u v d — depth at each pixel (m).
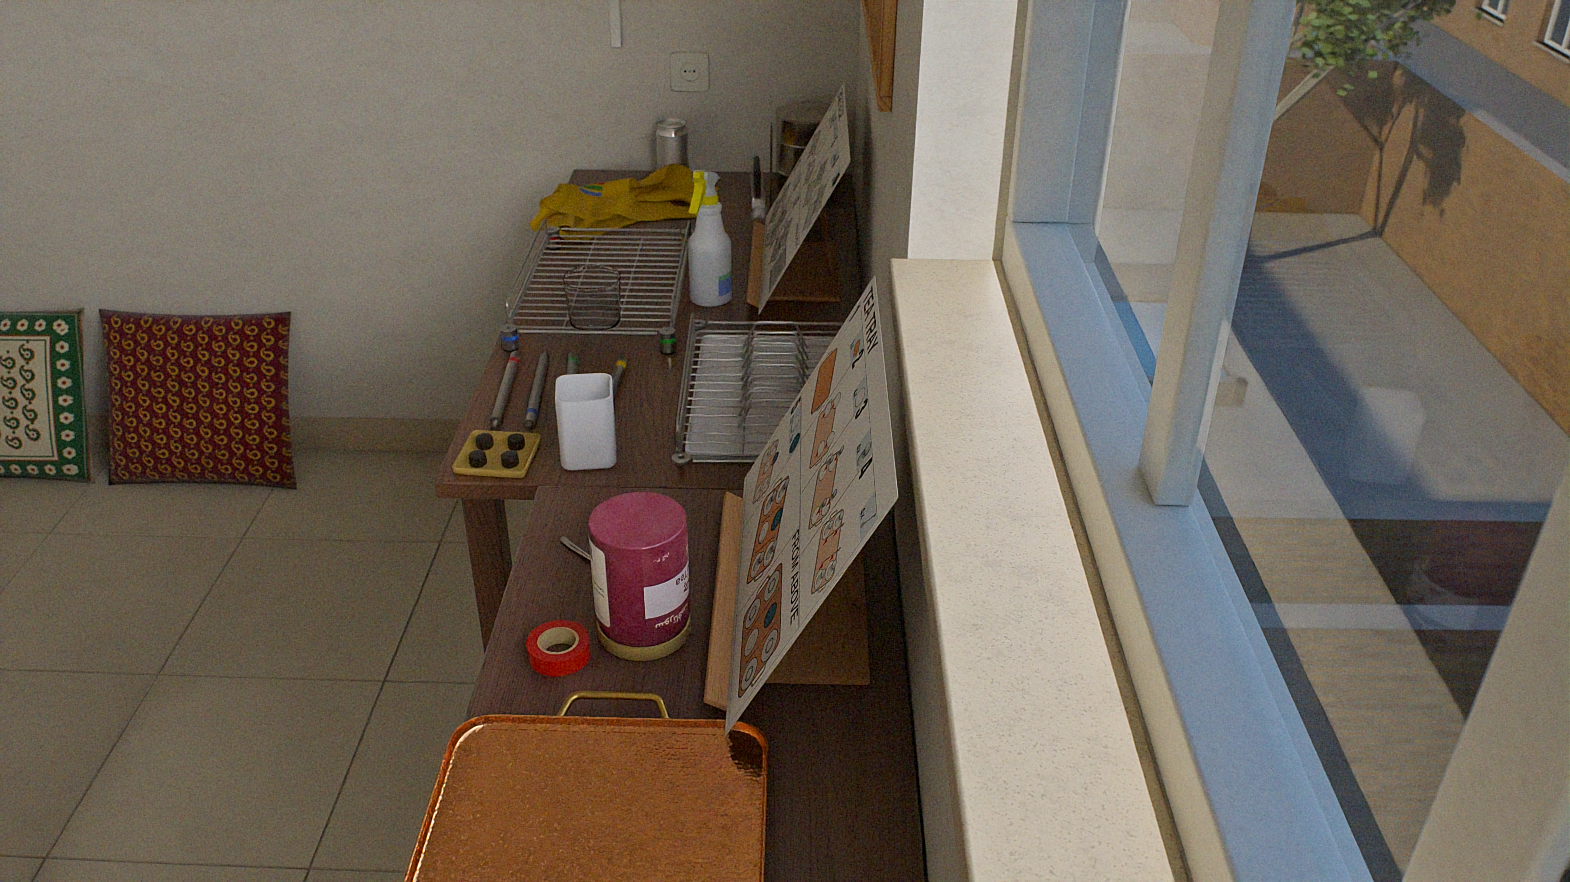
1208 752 0.689
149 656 2.513
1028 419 1.089
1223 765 0.681
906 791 1.129
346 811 2.186
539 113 2.729
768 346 2.050
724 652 1.251
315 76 2.693
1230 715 0.713
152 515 2.921
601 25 2.631
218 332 2.925
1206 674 0.742
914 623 1.224
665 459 1.769
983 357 1.183
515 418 1.858
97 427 3.144
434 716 2.386
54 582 2.706
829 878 1.048
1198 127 0.798
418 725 2.365
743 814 1.100
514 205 2.839
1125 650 0.831
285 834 2.141
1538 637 0.369
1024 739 0.769
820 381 1.393
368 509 2.954
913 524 1.254
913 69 1.339
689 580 1.382
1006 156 1.313
